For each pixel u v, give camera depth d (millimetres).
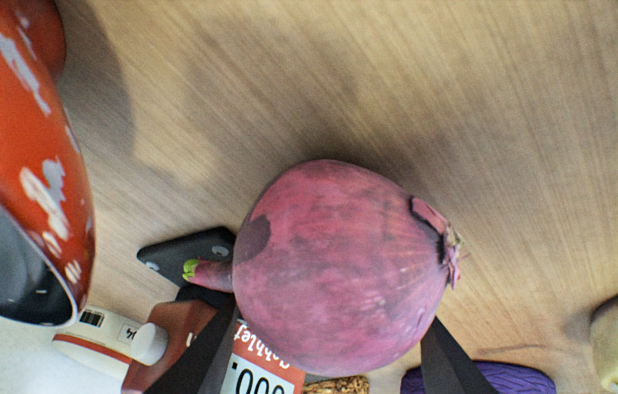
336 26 116
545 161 137
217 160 173
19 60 74
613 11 93
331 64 126
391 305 112
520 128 129
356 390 357
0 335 398
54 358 439
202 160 175
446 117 133
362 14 112
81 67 146
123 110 160
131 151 180
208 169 178
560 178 142
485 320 238
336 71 128
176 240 228
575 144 129
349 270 110
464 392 116
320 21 116
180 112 155
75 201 88
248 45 127
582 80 111
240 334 206
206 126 158
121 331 367
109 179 201
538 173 142
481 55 113
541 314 221
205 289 248
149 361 179
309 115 144
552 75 112
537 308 216
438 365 134
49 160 77
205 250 219
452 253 121
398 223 118
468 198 160
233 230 213
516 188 150
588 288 192
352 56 123
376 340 113
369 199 121
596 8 94
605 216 151
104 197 216
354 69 126
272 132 154
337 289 109
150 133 168
